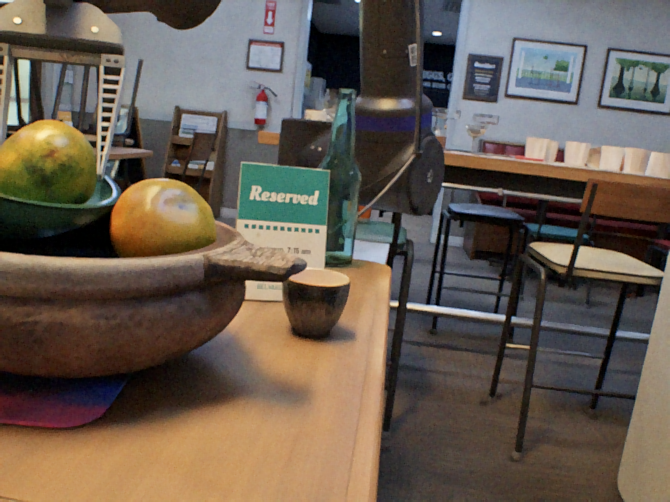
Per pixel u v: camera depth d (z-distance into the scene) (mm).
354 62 10822
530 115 5390
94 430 349
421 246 5492
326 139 1182
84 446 331
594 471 1812
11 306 327
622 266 1768
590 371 2690
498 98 5395
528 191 2127
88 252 547
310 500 307
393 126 1065
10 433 335
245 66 5600
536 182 2118
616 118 5309
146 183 440
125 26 5658
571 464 1842
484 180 2138
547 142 2253
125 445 337
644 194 1594
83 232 538
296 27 5482
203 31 5584
